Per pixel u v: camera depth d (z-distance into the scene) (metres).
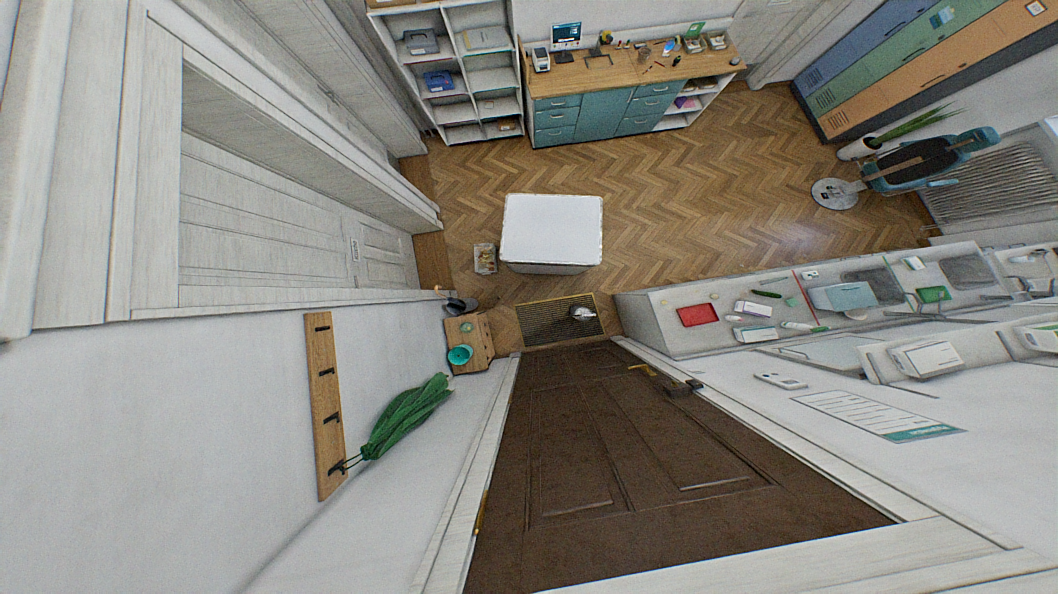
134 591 0.464
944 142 1.927
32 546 0.391
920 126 2.453
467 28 1.955
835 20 2.414
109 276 0.516
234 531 0.611
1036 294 1.827
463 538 0.629
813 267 1.834
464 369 2.083
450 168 2.997
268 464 0.712
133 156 0.593
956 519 0.498
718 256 2.767
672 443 0.880
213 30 0.871
